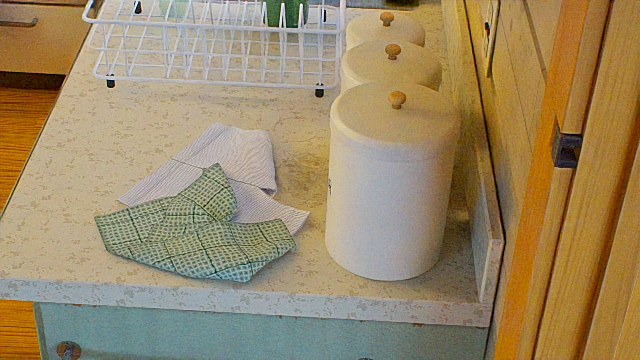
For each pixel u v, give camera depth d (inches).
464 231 54.37
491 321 50.72
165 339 51.93
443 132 47.30
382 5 75.33
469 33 64.30
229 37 70.81
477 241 51.41
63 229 53.22
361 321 50.74
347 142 47.29
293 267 51.48
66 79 65.46
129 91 64.54
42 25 126.20
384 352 51.83
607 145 34.37
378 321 50.74
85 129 60.86
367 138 46.72
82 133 60.51
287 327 51.12
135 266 51.09
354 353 51.95
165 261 50.60
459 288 50.68
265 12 67.50
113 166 57.93
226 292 50.01
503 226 48.76
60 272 50.51
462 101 60.46
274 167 58.45
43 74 131.77
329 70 67.65
